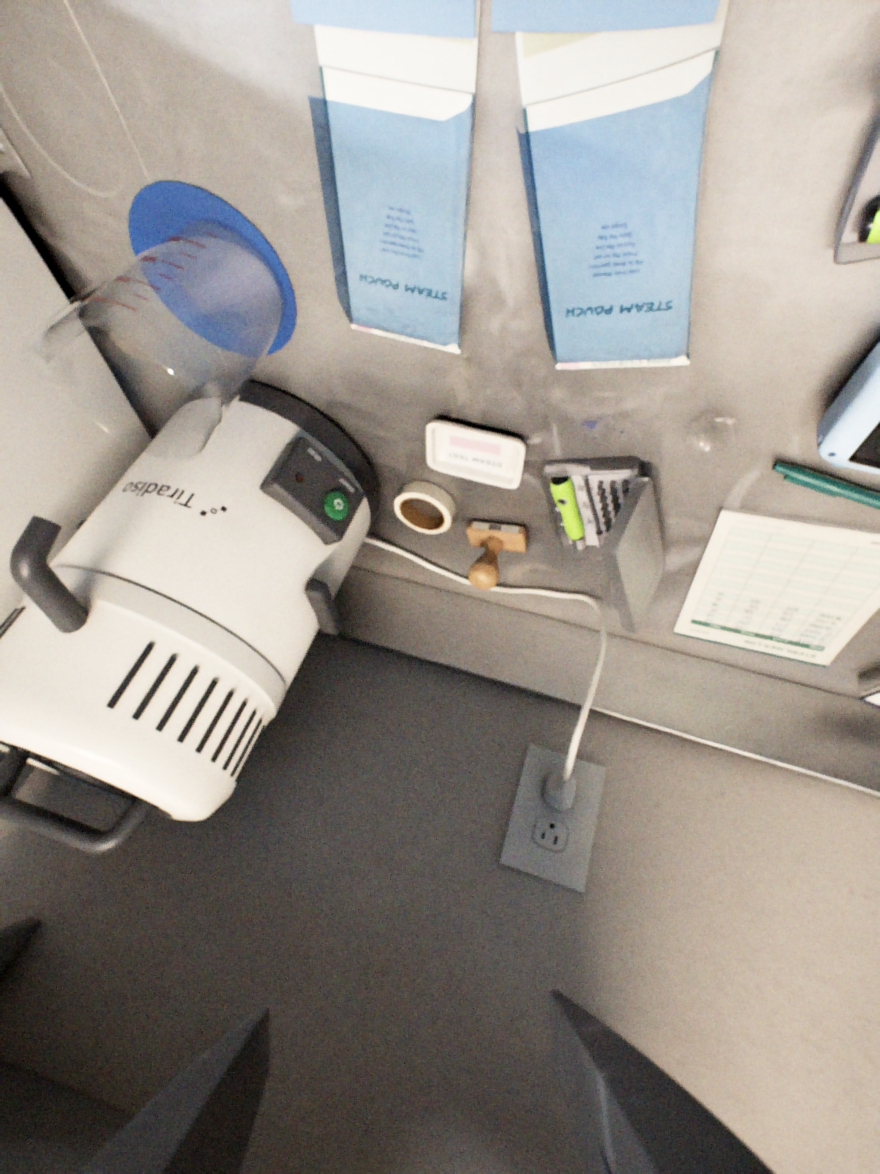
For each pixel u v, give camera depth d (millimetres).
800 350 401
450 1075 544
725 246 367
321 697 741
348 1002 576
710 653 712
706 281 386
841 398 394
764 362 415
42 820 483
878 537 496
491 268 424
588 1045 95
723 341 412
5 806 491
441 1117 532
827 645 625
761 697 695
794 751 661
